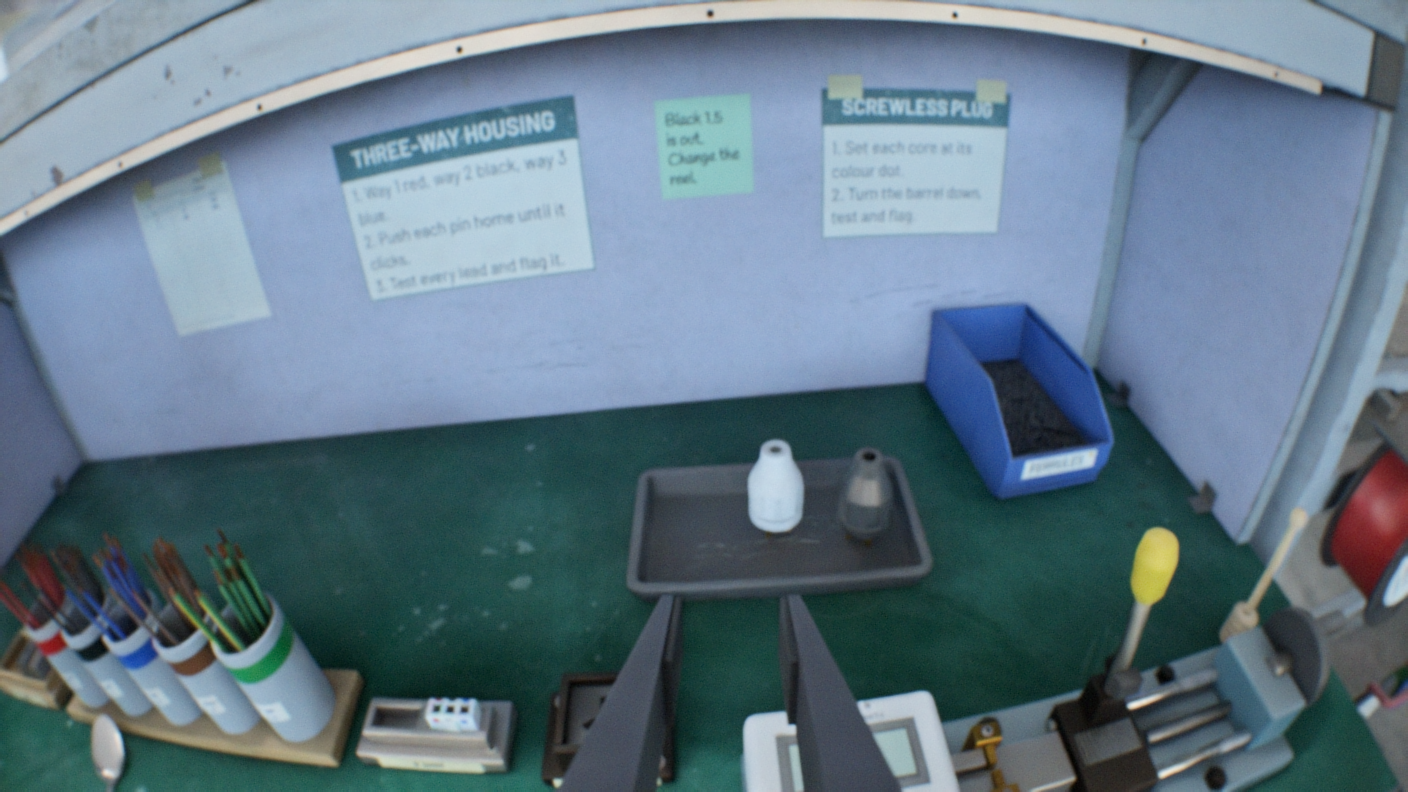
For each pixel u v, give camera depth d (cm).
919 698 28.9
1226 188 38.4
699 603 42.7
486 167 48.7
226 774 31.3
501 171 49.0
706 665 38.8
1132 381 55.1
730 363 59.8
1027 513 46.5
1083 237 54.1
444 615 42.6
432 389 59.4
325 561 47.0
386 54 21.5
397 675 38.5
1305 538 131.6
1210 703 29.6
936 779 25.5
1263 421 37.2
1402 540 30.0
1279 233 33.5
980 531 45.6
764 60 45.7
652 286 55.4
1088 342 60.2
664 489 51.0
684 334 58.0
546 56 44.5
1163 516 44.3
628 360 59.1
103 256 47.7
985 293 57.0
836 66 46.0
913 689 36.0
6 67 24.0
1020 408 53.2
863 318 57.9
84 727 31.9
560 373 59.4
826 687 11.8
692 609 42.3
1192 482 46.4
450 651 40.2
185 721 32.5
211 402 58.3
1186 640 35.1
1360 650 48.3
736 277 55.3
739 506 49.4
